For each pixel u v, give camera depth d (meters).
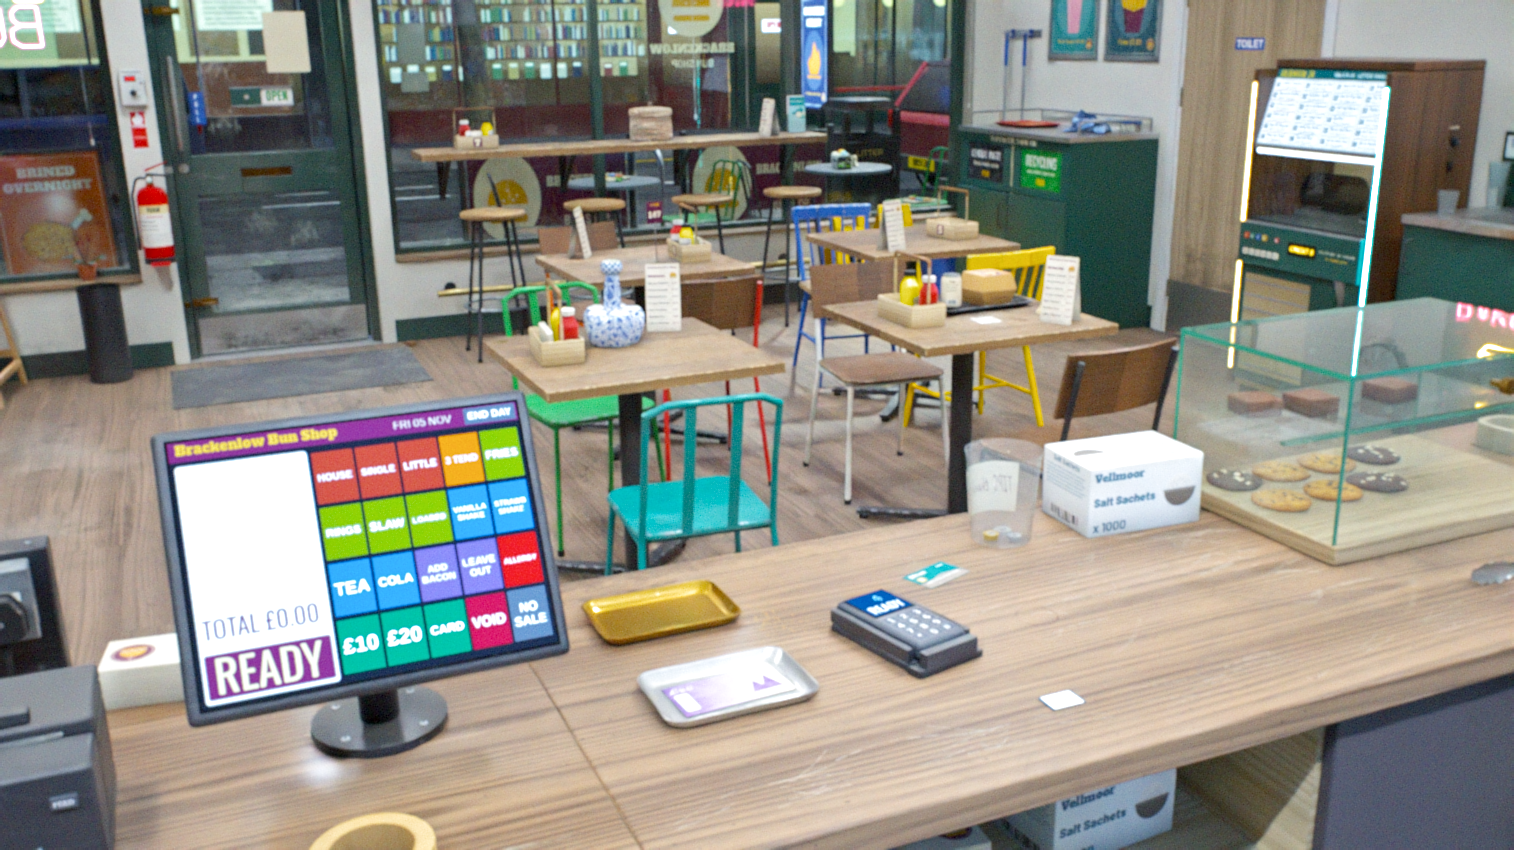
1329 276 5.579
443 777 1.396
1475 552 1.944
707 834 1.291
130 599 4.127
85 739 1.233
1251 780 1.730
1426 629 1.702
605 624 1.742
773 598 1.821
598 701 1.549
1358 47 6.036
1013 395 6.249
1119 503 2.019
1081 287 7.363
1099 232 7.316
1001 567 1.914
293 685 1.319
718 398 3.228
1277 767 1.683
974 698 1.544
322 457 1.375
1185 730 1.468
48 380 6.768
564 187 7.631
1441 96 5.342
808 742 1.454
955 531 2.053
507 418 1.453
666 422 4.903
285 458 1.363
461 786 1.379
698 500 3.591
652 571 1.918
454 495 1.414
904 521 4.684
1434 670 1.604
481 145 7.225
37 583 1.530
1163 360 3.809
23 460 5.496
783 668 1.613
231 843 1.288
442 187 7.304
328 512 1.365
